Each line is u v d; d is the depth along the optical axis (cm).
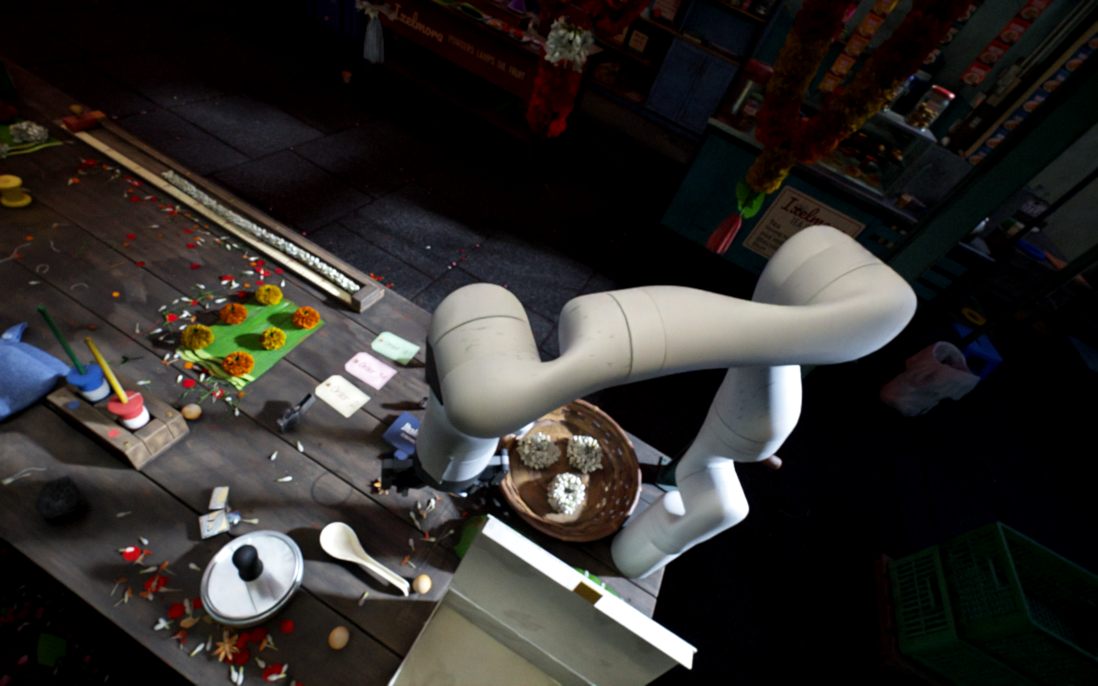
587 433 107.5
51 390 80.5
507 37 289.5
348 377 99.6
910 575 185.7
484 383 27.6
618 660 63.0
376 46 83.1
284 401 91.8
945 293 265.8
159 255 105.9
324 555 76.4
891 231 260.3
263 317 102.5
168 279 102.4
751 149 266.3
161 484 76.2
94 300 93.9
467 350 28.7
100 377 73.9
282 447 85.8
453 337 29.5
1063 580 158.3
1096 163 397.4
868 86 56.8
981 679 165.4
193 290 102.4
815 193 265.7
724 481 69.2
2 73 122.4
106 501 72.4
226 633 66.0
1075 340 411.3
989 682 153.5
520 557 57.0
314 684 65.5
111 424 74.1
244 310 98.9
